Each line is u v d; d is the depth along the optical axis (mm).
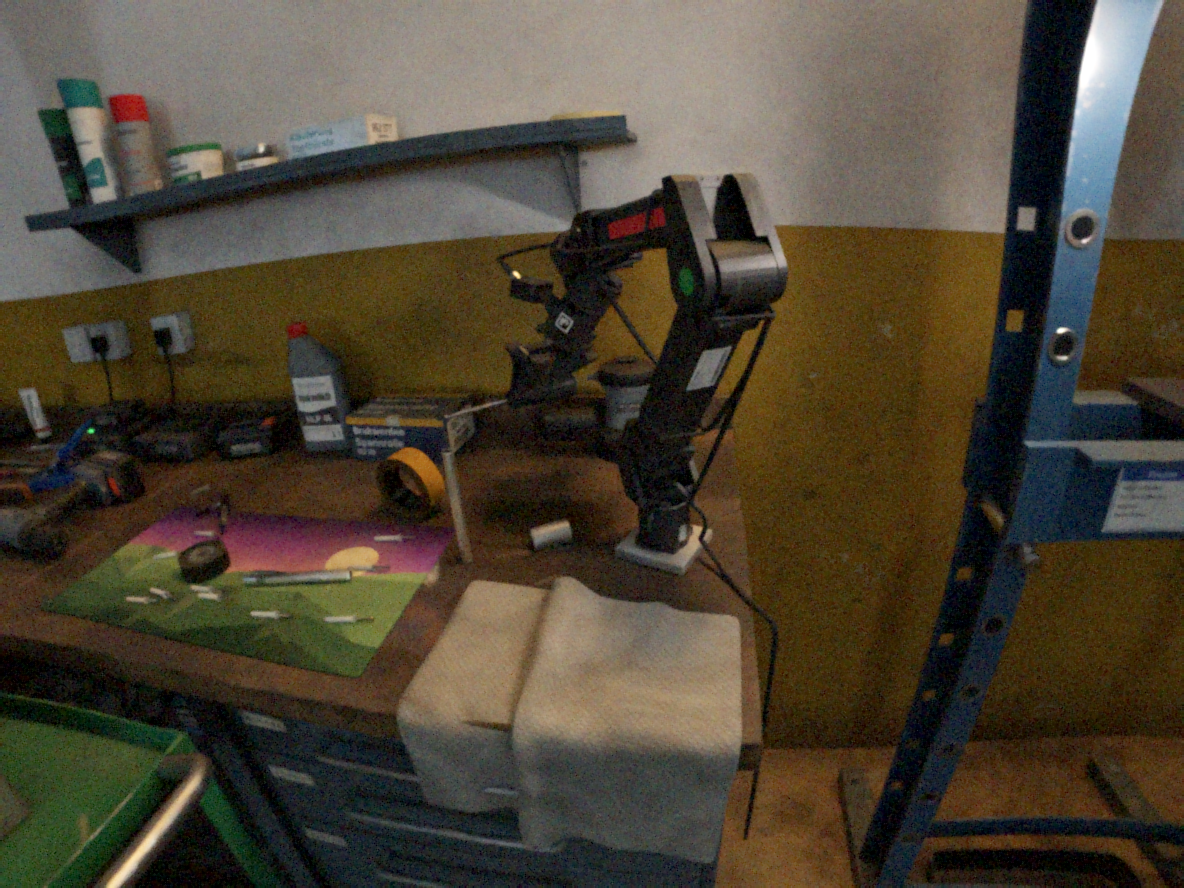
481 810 574
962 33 812
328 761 588
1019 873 1055
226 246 1136
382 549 793
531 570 741
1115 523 606
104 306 1237
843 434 1112
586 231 702
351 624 652
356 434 1047
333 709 549
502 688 562
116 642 615
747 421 1130
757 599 1282
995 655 722
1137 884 975
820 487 1160
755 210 514
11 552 806
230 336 1217
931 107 866
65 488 897
